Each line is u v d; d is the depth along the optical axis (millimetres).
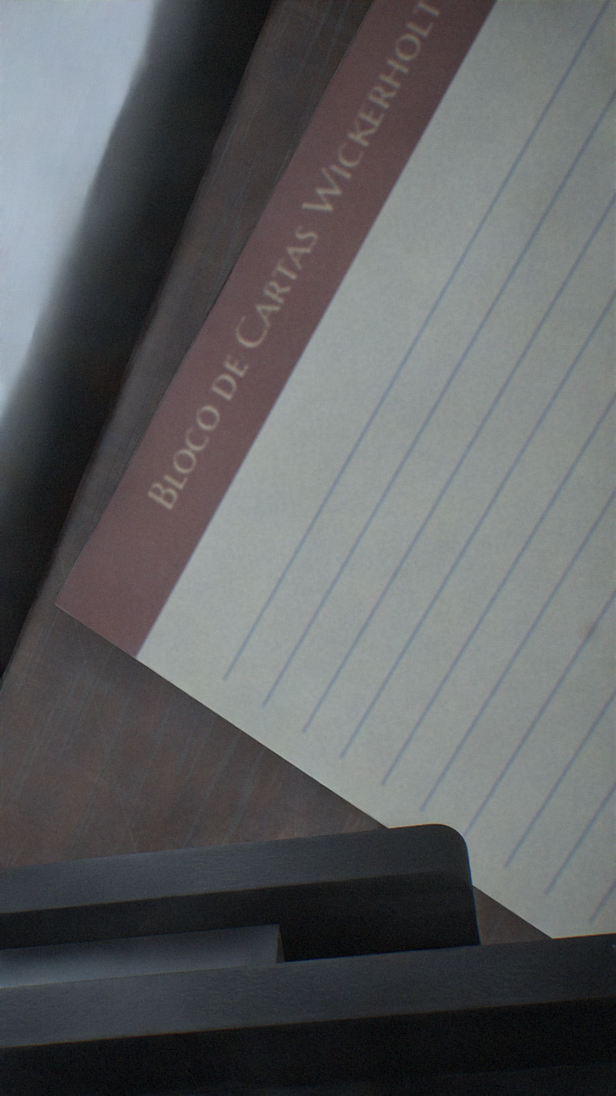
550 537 332
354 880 126
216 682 357
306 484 347
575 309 327
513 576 335
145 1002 116
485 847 341
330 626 348
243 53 403
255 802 365
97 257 381
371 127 337
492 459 334
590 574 330
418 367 338
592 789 333
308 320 345
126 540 362
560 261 327
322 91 348
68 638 377
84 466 429
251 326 349
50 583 377
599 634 330
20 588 427
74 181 355
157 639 361
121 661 373
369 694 346
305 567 349
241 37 398
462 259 333
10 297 352
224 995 115
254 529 352
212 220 358
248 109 353
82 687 376
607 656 330
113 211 378
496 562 336
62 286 372
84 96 342
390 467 341
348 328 342
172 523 358
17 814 384
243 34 398
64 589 367
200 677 358
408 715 344
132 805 375
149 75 364
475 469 336
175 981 117
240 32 396
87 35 332
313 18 347
